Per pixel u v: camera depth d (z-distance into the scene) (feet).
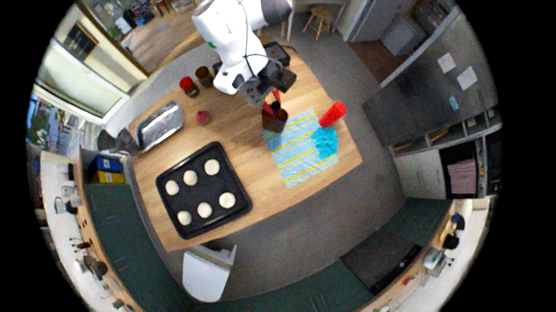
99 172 3.127
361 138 5.099
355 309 1.554
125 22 5.996
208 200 1.936
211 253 3.293
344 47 5.923
